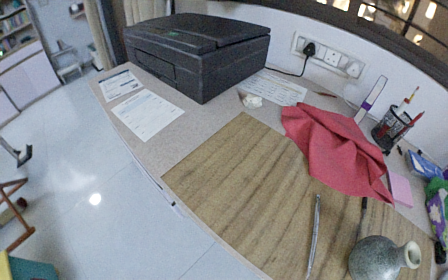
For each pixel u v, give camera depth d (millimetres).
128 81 473
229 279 653
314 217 212
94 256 645
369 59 356
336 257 171
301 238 197
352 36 359
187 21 455
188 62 326
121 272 619
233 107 397
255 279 651
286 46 531
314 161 271
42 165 987
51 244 614
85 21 1870
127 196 933
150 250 729
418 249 83
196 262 710
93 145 1188
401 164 283
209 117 369
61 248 620
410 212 197
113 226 789
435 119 260
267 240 198
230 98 422
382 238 133
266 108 400
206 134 334
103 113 1468
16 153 916
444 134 246
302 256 179
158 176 264
